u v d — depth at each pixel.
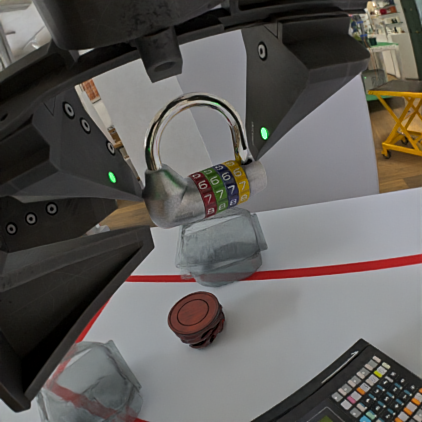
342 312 0.373
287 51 0.081
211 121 0.743
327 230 0.541
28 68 0.072
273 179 0.786
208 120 0.744
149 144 0.132
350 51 0.077
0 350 0.070
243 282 0.513
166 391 0.365
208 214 0.156
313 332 0.367
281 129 0.115
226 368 0.370
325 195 0.761
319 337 0.356
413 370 0.248
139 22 0.051
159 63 0.062
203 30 0.068
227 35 0.596
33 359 0.082
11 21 2.657
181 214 0.148
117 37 0.053
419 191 0.511
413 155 2.070
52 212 0.150
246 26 0.082
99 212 0.162
